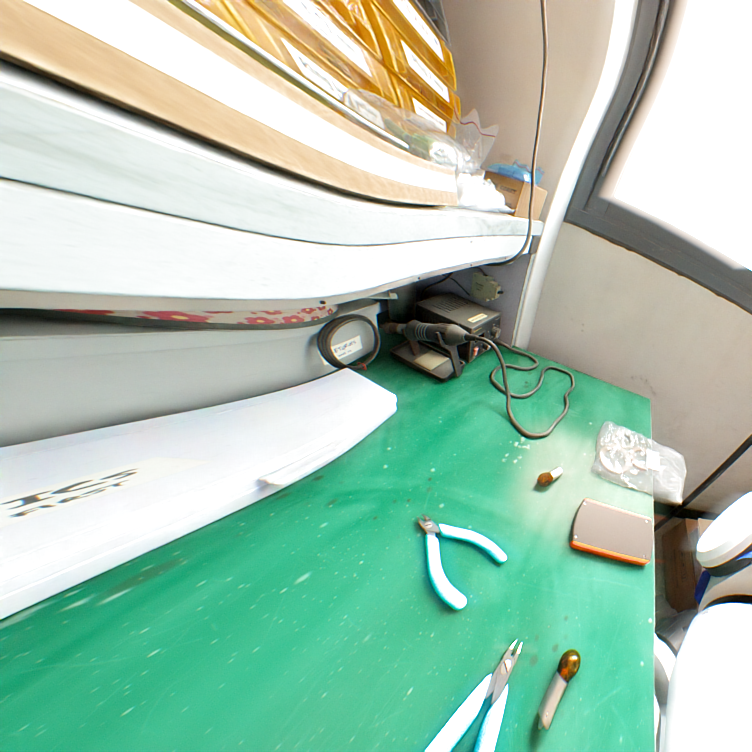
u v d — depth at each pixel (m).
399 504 0.227
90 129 0.078
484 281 0.493
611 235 0.594
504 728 0.145
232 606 0.149
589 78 0.328
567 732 0.153
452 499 0.270
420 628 0.161
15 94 0.074
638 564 0.309
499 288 0.513
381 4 0.304
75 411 0.186
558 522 0.316
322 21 0.195
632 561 0.302
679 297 0.673
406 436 0.298
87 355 0.180
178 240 0.089
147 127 0.086
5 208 0.076
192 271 0.092
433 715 0.140
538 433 0.419
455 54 0.316
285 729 0.130
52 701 0.130
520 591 0.222
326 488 0.200
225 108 0.093
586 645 0.199
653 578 0.298
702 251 0.617
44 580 0.141
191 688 0.134
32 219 0.078
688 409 0.883
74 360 0.178
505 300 0.534
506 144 0.390
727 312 0.690
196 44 0.092
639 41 0.359
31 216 0.078
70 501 0.152
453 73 0.273
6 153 0.075
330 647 0.145
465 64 0.320
